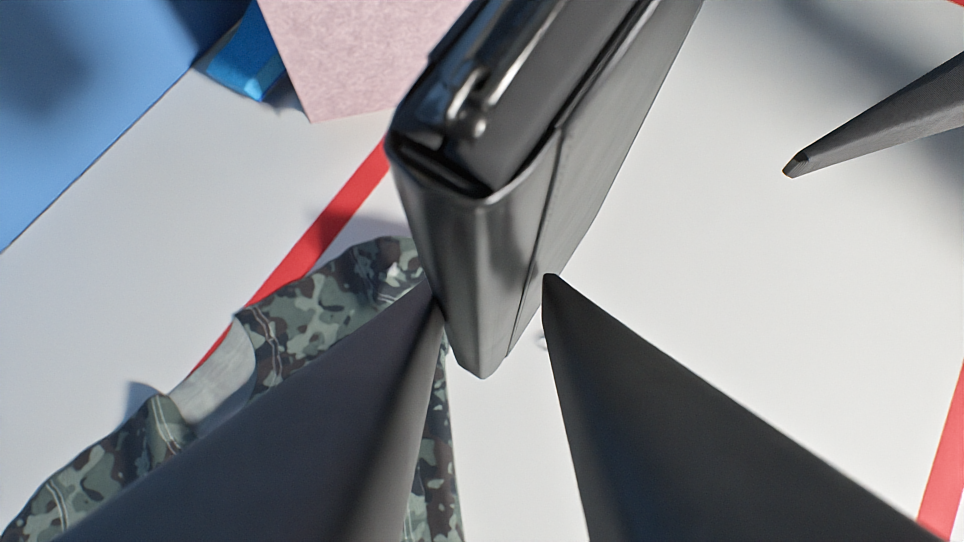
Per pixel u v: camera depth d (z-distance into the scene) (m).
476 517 0.456
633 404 0.075
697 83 0.627
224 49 0.583
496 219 0.069
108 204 0.549
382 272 0.483
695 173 0.584
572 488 0.467
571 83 0.068
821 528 0.051
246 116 0.592
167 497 0.057
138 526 0.053
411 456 0.087
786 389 0.503
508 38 0.064
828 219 0.569
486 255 0.080
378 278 0.486
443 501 0.453
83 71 0.507
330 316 0.512
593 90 0.068
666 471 0.060
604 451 0.068
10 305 0.509
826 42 0.656
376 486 0.063
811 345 0.519
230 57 0.577
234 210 0.551
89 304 0.512
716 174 0.584
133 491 0.058
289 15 0.428
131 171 0.564
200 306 0.514
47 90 0.488
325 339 0.504
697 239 0.556
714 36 0.654
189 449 0.066
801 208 0.572
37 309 0.508
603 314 0.112
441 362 0.498
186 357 0.497
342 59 0.485
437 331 0.129
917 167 0.595
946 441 0.490
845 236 0.562
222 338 0.504
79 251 0.530
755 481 0.058
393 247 0.486
